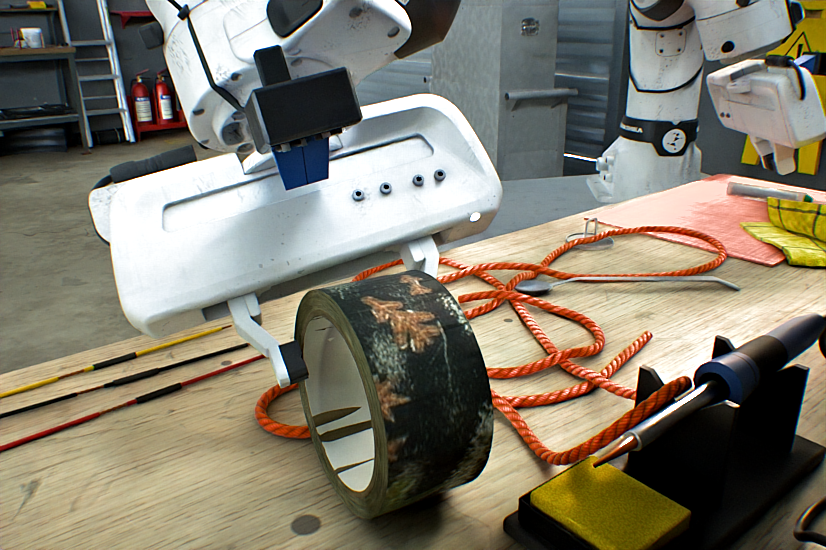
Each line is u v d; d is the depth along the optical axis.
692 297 0.570
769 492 0.330
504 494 0.343
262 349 0.342
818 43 2.469
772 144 0.775
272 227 0.348
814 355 0.475
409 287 0.313
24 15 5.385
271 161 0.353
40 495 0.343
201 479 0.355
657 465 0.339
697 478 0.322
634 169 1.142
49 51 5.085
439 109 0.377
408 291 0.310
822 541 0.278
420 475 0.291
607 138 3.202
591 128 3.299
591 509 0.296
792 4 0.762
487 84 2.837
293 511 0.332
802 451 0.360
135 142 5.810
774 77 0.705
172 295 0.329
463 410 0.291
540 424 0.400
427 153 0.378
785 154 0.777
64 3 5.533
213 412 0.413
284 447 0.380
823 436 0.386
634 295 0.575
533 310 0.548
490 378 0.449
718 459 0.311
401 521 0.325
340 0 0.326
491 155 2.892
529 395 0.429
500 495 0.342
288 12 0.340
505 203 1.179
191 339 0.501
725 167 2.895
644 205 0.819
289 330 0.517
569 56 3.311
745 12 0.718
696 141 2.969
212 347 0.492
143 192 0.343
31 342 2.404
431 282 0.319
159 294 0.328
